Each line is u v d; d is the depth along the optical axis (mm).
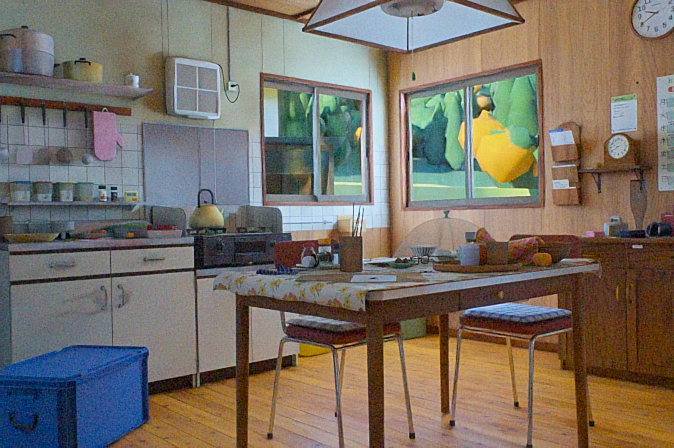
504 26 2350
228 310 3583
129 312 3209
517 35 4298
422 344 4499
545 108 4157
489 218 4497
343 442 2340
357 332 2425
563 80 4059
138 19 3824
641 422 2744
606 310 3482
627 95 3761
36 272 2924
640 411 2895
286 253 2638
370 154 5075
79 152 3594
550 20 4117
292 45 4573
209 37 4136
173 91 3896
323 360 4060
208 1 4126
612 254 3458
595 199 3921
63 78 3539
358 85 4990
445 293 1930
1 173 3333
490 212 4490
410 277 1973
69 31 3562
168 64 3906
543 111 4168
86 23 3623
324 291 1758
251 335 3688
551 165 4135
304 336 2488
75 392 2383
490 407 3001
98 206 3662
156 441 2632
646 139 3687
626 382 3390
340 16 2195
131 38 3795
